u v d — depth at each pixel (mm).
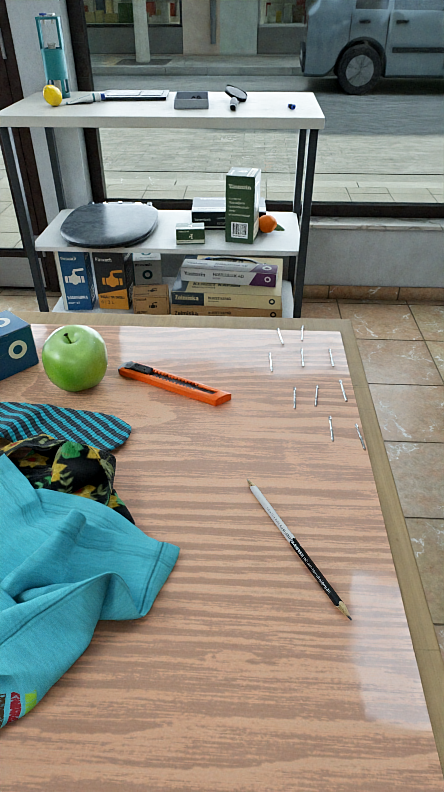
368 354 2321
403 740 376
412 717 388
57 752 371
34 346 731
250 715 389
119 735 379
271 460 596
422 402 2056
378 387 2133
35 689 390
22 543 474
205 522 528
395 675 411
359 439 622
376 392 2107
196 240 2131
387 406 2038
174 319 847
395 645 430
